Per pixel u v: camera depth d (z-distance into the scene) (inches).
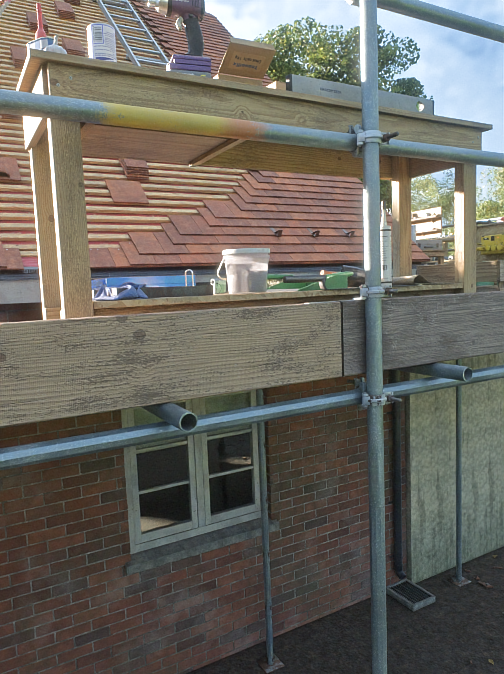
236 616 158.43
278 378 58.88
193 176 166.72
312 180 186.26
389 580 188.33
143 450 143.75
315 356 61.12
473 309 73.63
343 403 64.04
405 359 68.03
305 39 1343.21
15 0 218.77
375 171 61.03
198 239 140.95
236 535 154.41
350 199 184.54
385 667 67.47
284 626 167.53
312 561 170.89
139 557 142.67
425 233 384.89
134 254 128.81
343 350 63.08
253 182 172.16
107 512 137.21
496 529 212.19
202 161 70.29
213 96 57.39
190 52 59.09
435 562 196.07
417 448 187.37
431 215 374.95
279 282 79.10
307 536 169.20
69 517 132.57
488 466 207.03
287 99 61.88
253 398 158.96
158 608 146.22
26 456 46.97
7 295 114.13
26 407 46.43
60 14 220.67
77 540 134.00
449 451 195.55
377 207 61.54
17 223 125.67
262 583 162.09
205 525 154.06
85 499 134.28
